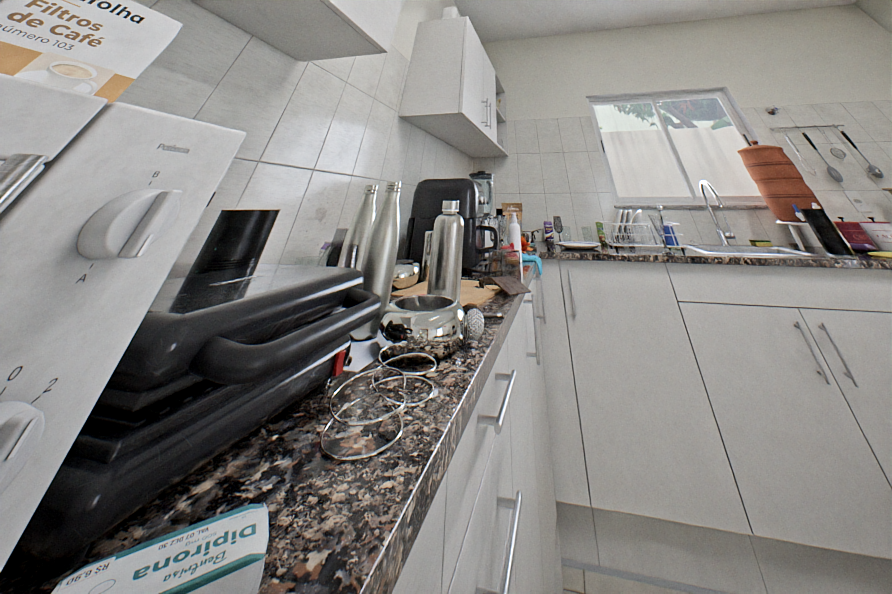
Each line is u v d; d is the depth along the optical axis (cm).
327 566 18.2
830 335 113.4
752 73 240.3
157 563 16.2
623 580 95.3
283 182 72.9
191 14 58.9
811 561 91.7
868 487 94.6
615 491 103.3
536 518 73.1
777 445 102.7
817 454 100.1
